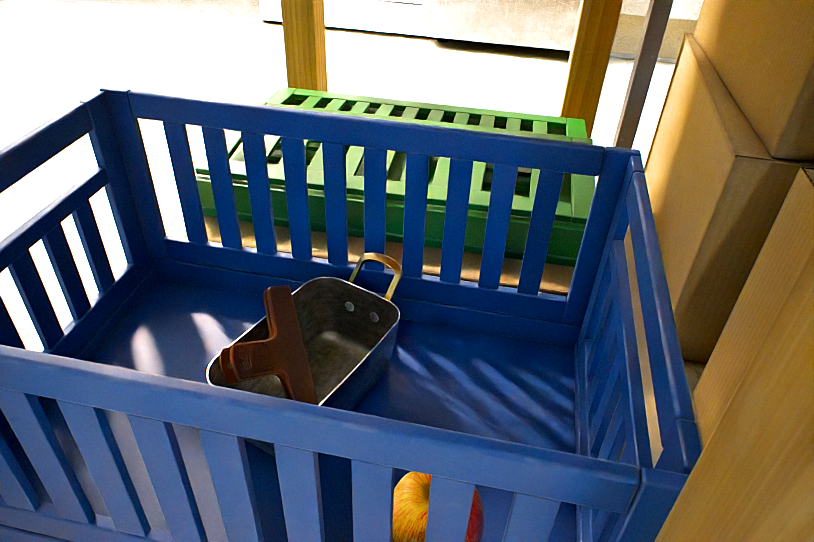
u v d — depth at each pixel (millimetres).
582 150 543
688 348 760
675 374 329
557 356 668
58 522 427
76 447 556
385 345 584
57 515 426
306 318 645
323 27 1118
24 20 2157
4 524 448
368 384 593
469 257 791
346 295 641
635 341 447
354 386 557
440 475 303
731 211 643
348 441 302
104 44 1989
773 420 146
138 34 2079
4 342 529
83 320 625
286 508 354
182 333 677
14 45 1953
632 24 1994
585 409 557
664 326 359
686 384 324
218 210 671
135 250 696
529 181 872
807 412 132
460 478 301
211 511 512
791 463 135
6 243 515
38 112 1567
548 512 305
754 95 662
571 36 1936
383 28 2133
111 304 667
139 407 322
